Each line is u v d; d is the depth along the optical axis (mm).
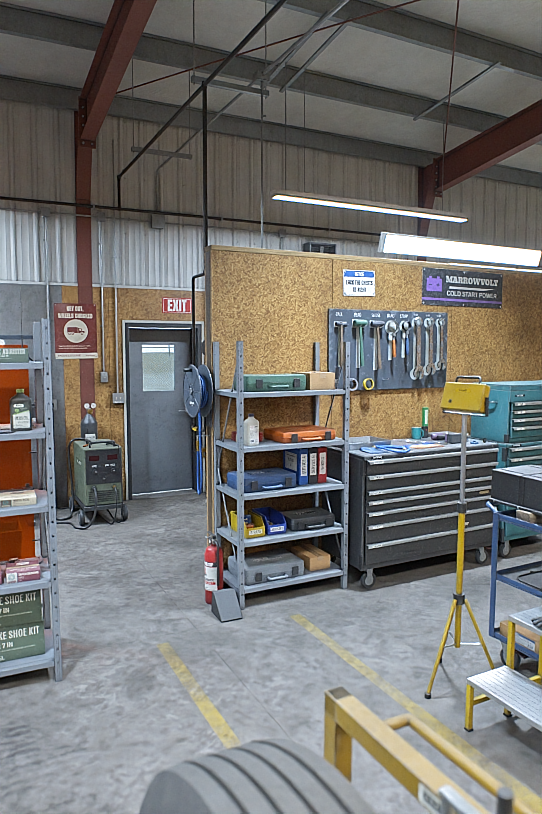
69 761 2601
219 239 7452
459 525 3145
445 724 2865
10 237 6420
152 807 1093
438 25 5705
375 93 6816
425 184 8683
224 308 4413
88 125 6071
